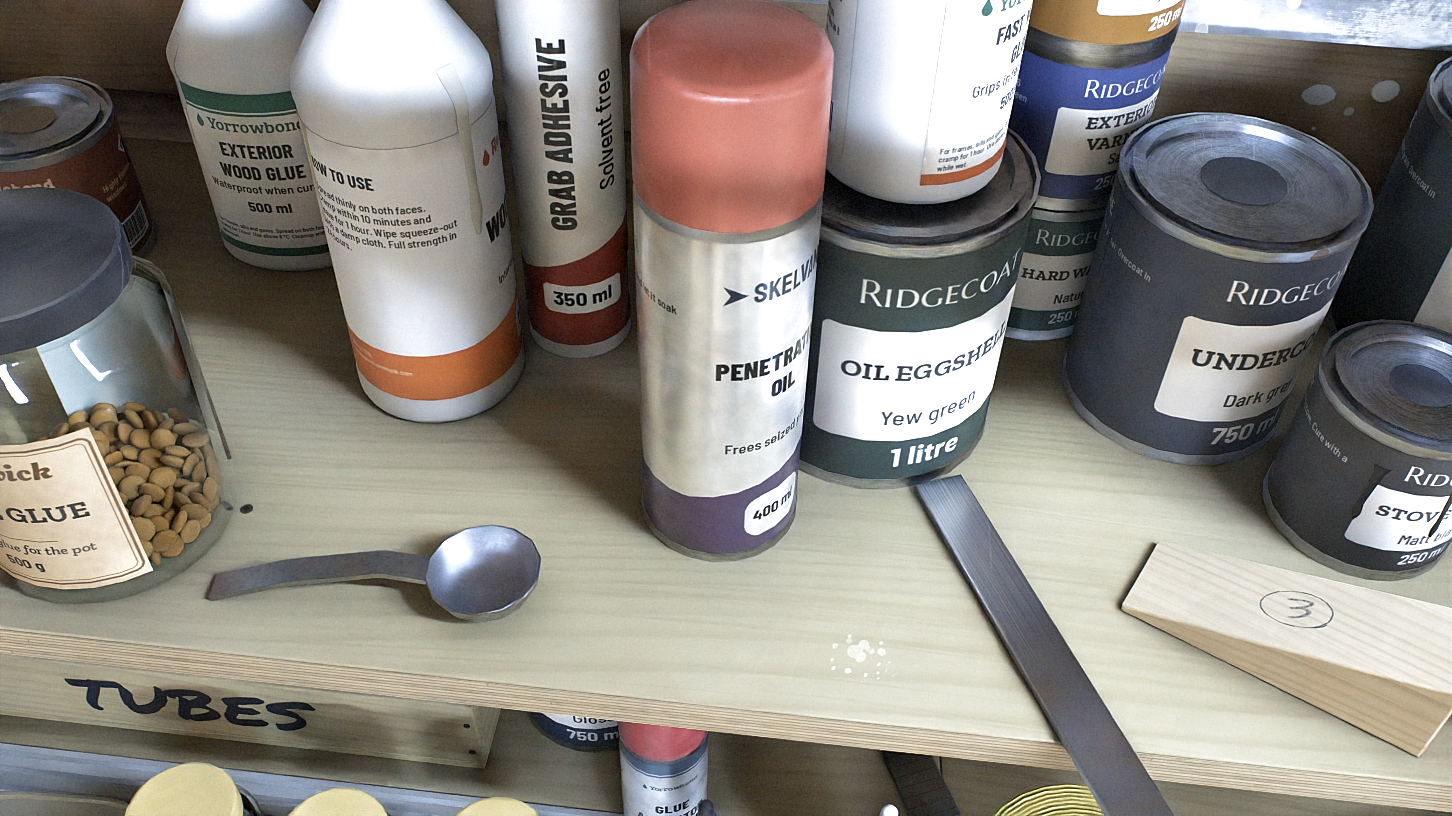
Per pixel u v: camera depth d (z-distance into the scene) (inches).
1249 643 19.21
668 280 17.21
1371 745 18.77
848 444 21.46
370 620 19.89
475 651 19.53
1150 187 20.48
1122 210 20.91
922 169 18.56
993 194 19.69
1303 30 23.63
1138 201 20.38
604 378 23.87
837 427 21.27
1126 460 22.72
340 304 25.17
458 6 26.88
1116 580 20.81
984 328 20.32
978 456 22.69
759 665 19.48
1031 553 21.16
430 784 32.44
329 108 18.65
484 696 19.45
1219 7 23.57
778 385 18.57
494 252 21.29
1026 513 21.78
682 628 19.93
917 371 20.26
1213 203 20.43
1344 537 20.61
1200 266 20.00
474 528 20.42
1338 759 18.59
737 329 17.49
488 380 22.70
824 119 16.10
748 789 32.57
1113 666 19.63
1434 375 20.12
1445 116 21.45
